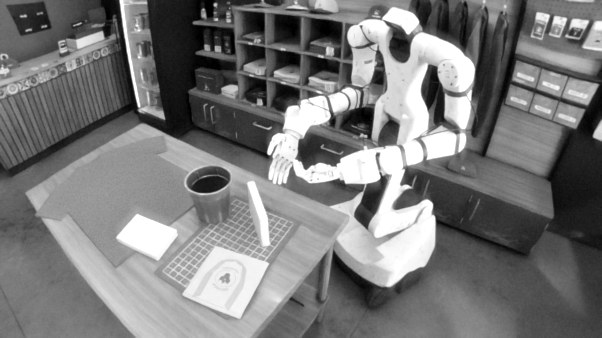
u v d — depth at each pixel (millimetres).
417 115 1231
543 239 2010
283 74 2436
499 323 1507
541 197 1753
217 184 1189
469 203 1972
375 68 1967
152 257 984
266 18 2229
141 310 824
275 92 2648
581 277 1698
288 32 2511
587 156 1688
